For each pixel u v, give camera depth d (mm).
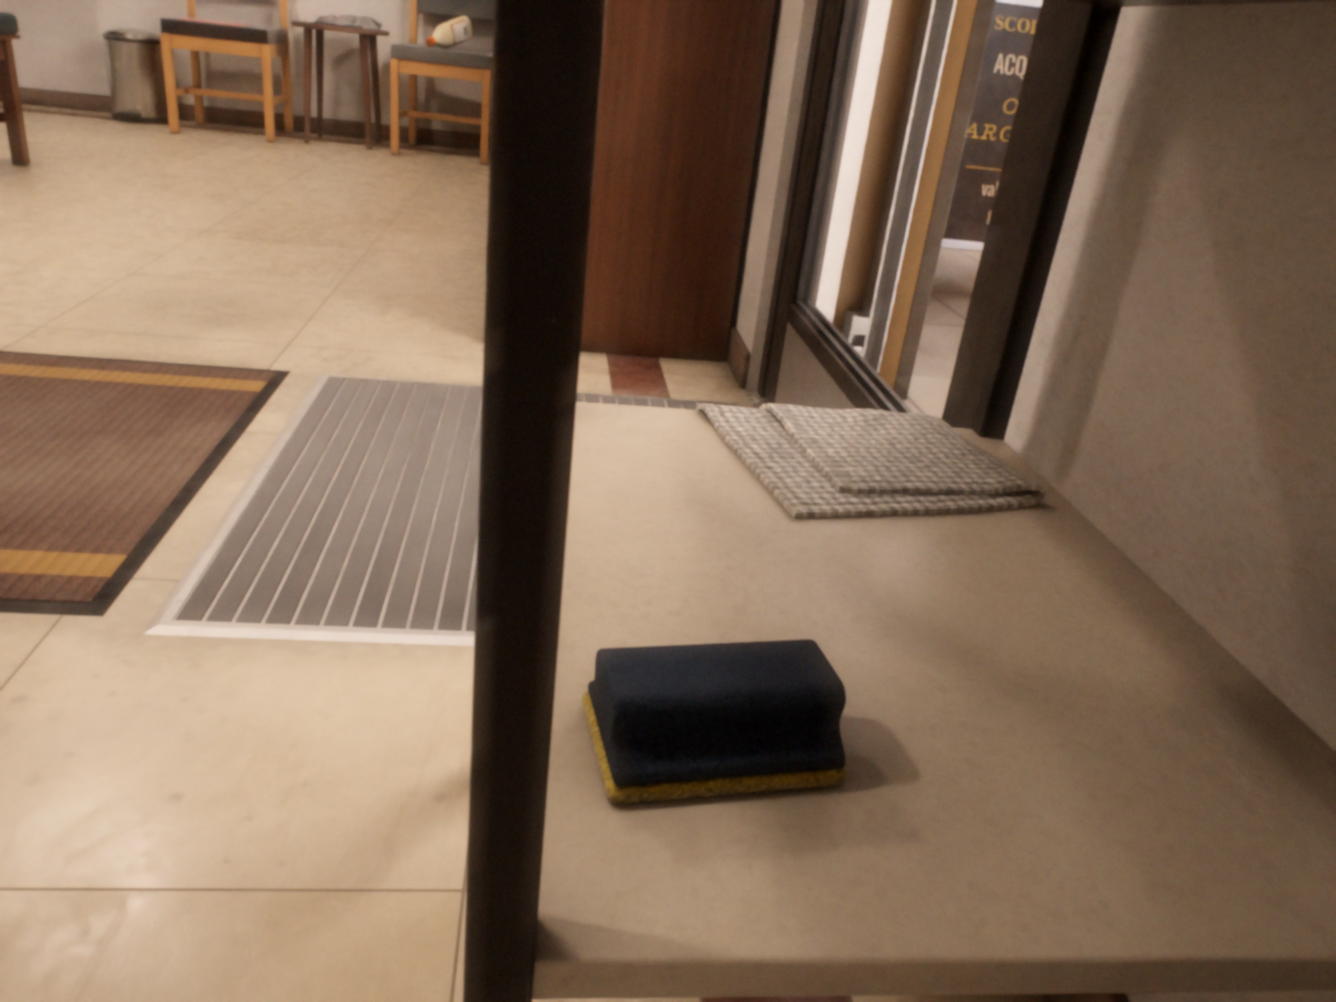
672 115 1891
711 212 1976
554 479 239
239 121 4791
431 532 1285
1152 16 690
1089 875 373
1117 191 721
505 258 215
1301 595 528
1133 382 688
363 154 4370
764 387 1918
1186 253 639
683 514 618
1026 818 398
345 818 824
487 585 250
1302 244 542
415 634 1068
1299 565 531
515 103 202
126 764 853
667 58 1847
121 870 752
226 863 769
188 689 952
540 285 219
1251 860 390
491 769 275
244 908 733
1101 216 740
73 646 993
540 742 273
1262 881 380
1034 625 539
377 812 834
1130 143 708
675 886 347
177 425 1500
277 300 2175
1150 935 350
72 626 1023
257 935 713
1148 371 672
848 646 500
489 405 229
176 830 793
